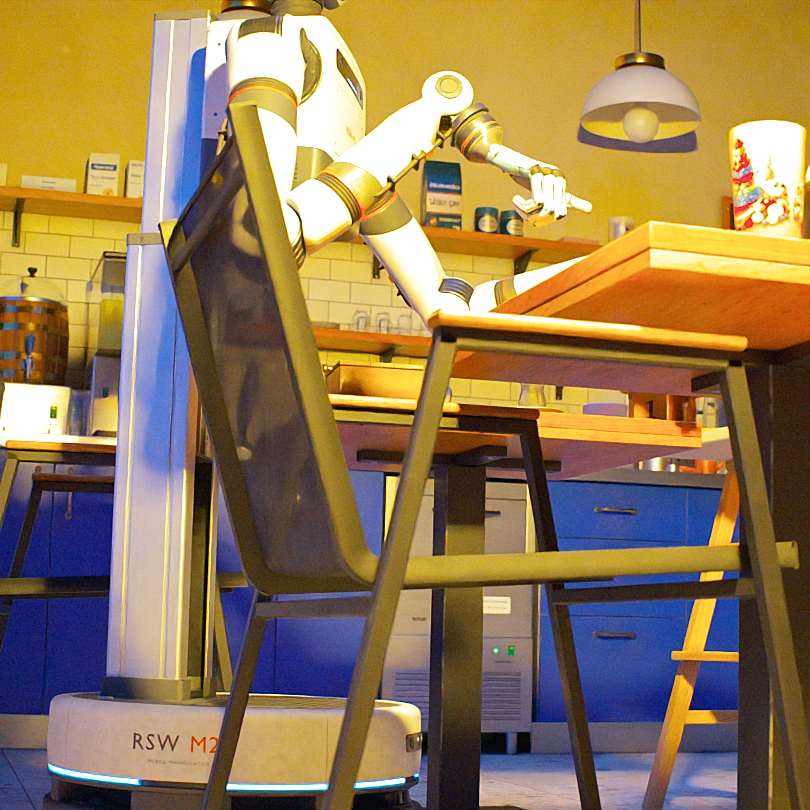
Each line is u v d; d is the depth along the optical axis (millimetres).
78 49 5312
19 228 5162
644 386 2131
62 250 5199
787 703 1487
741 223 1558
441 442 2799
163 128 2295
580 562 1494
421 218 5514
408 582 1442
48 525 4471
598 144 5847
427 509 4829
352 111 2324
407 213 2581
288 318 1441
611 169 5849
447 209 5462
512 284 2589
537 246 5481
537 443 2033
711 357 1511
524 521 4917
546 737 4889
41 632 4425
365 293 5491
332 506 1430
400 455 2950
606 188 5832
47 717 4456
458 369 2035
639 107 5392
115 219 5238
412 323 5528
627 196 5853
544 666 4855
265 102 2004
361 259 5503
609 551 1504
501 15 5800
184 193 2274
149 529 2194
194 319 1878
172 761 1953
